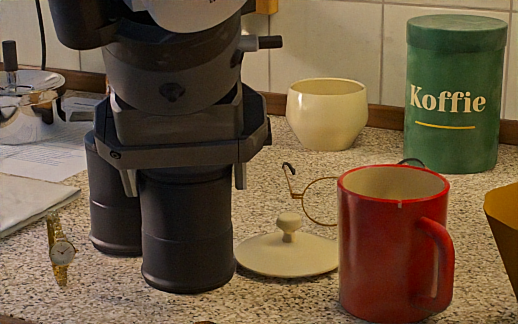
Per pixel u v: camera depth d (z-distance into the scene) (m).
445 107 0.953
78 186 0.948
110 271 0.753
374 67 1.132
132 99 0.578
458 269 0.752
